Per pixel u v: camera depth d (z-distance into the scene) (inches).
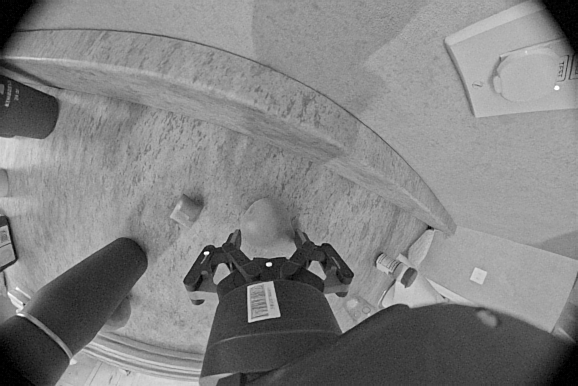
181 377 6.75
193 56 3.01
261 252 9.14
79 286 2.04
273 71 3.99
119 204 5.61
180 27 2.27
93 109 3.86
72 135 3.49
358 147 5.61
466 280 26.46
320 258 5.96
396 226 14.04
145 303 6.69
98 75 2.11
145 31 2.08
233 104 4.18
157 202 6.54
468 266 27.49
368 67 2.87
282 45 2.99
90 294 2.28
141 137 5.60
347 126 5.27
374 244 13.02
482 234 25.98
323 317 2.10
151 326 6.92
